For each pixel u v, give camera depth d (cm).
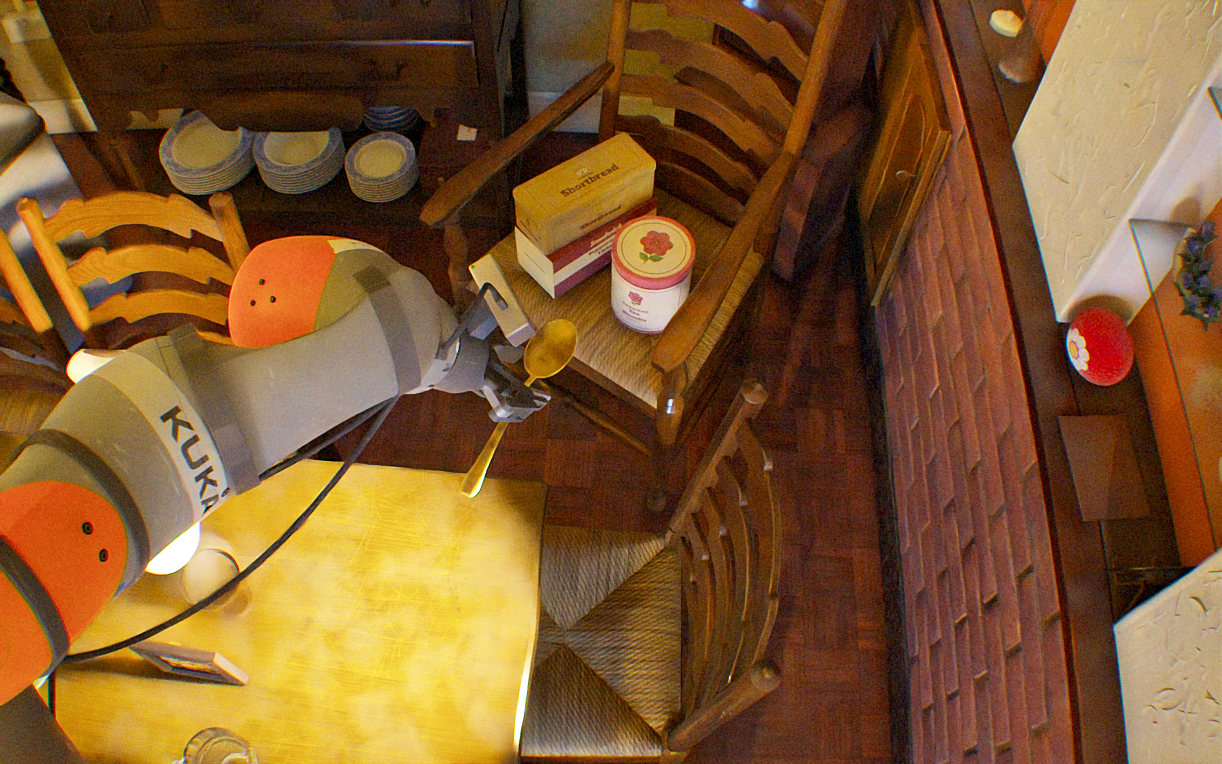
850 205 248.4
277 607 119.6
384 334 71.9
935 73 177.8
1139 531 112.0
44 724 58.3
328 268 73.4
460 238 173.7
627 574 155.9
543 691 145.2
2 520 49.5
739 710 107.0
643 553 157.1
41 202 195.5
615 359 175.6
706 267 187.1
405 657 116.9
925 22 184.1
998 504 141.0
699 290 155.2
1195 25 89.1
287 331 72.8
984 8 164.2
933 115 172.8
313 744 110.8
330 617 119.2
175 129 237.4
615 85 182.7
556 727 142.0
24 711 57.5
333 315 72.5
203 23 180.4
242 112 204.5
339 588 121.2
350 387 70.4
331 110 203.9
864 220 225.7
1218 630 83.1
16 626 47.7
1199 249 96.8
